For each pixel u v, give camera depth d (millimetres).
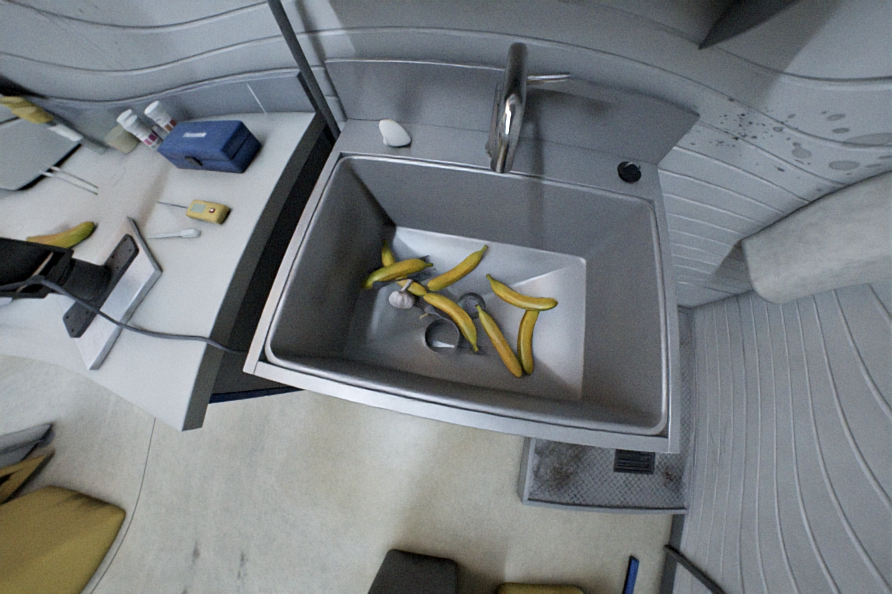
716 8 196
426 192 508
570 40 298
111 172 447
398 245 657
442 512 974
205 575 840
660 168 467
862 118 247
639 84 328
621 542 911
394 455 1046
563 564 895
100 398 1077
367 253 624
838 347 491
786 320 663
